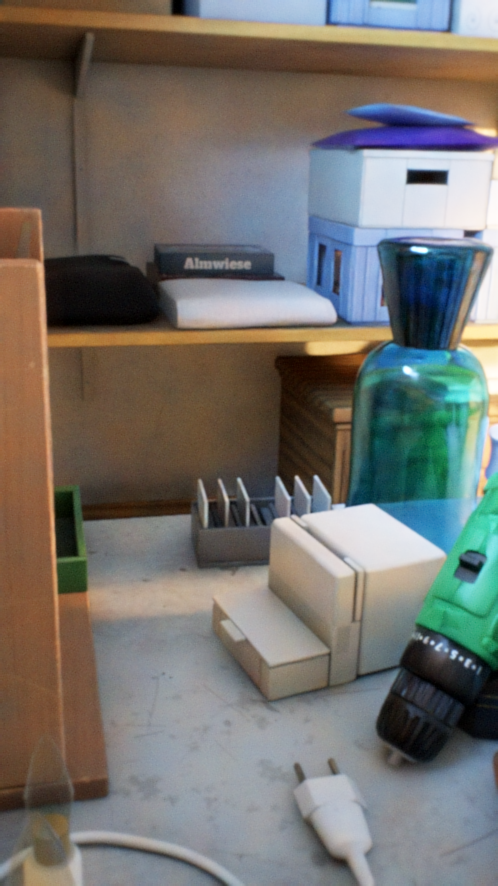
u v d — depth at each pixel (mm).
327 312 1576
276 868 397
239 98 1995
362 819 413
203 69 1957
